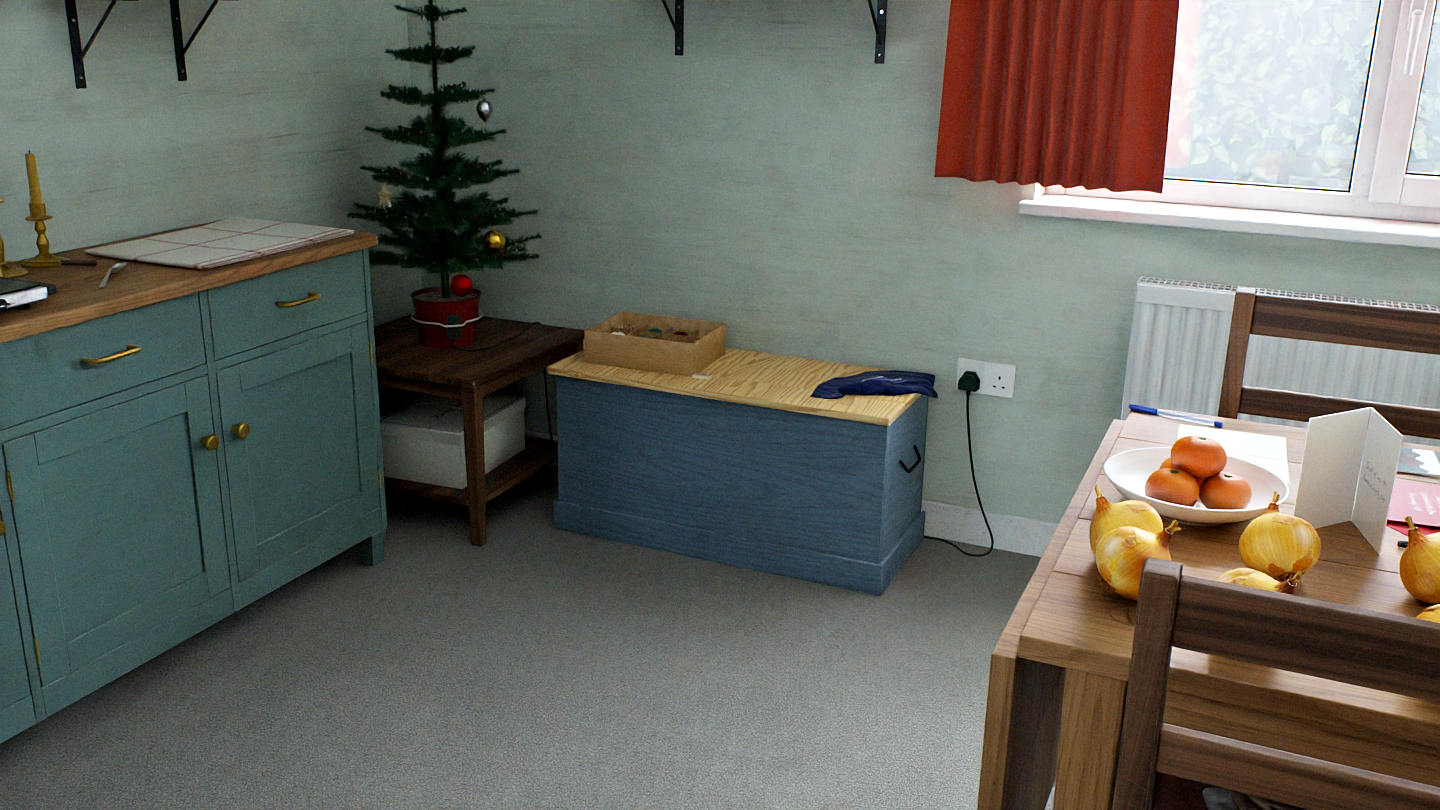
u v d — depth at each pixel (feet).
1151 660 3.557
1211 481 5.221
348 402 9.802
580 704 8.463
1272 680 4.034
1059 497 10.614
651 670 8.898
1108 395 10.216
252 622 9.470
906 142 10.335
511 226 12.118
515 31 11.533
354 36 11.361
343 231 9.585
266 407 9.009
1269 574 4.648
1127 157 9.360
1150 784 3.707
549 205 11.882
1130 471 5.542
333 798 7.449
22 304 7.240
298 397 9.291
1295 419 6.803
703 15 10.755
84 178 9.054
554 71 11.480
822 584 10.223
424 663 8.940
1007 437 10.659
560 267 12.016
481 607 9.755
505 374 10.680
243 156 10.376
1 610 7.282
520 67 11.612
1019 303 10.311
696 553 10.637
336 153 11.362
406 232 11.595
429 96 10.408
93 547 7.829
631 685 8.703
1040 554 10.771
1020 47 9.502
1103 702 4.355
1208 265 9.639
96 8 8.950
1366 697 3.945
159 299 7.910
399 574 10.275
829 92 10.486
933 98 10.149
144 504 8.142
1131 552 4.418
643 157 11.347
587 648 9.178
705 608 9.797
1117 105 9.334
